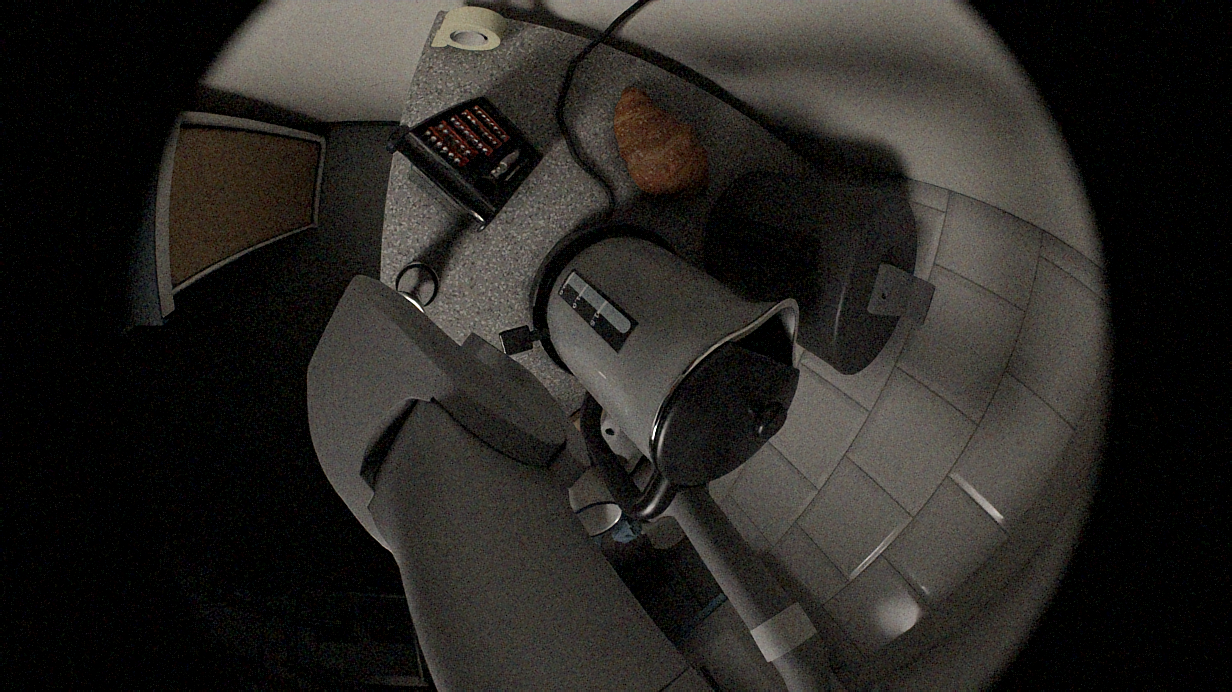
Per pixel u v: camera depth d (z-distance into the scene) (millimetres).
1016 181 105
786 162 367
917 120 161
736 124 315
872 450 355
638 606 70
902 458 311
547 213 294
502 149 231
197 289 510
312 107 396
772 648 172
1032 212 112
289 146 439
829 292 235
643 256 254
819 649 153
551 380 387
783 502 484
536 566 65
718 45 211
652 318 197
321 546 1312
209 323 599
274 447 964
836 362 267
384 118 641
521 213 284
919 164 233
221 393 721
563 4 182
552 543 73
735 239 326
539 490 91
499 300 317
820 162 420
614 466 291
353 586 1579
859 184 366
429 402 95
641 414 186
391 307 98
